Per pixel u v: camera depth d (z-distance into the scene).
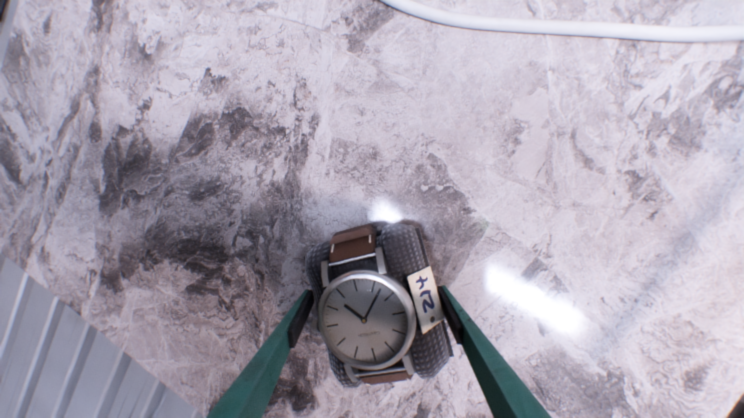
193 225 0.163
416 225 0.133
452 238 0.130
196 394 0.168
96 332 0.197
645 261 0.113
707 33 0.100
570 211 0.118
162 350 0.173
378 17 0.133
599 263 0.117
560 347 0.121
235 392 0.069
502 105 0.122
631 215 0.113
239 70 0.151
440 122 0.128
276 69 0.146
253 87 0.149
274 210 0.150
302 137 0.144
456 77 0.126
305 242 0.147
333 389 0.147
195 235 0.163
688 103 0.107
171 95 0.162
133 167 0.171
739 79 0.103
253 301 0.156
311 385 0.150
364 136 0.137
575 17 0.114
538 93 0.119
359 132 0.137
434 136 0.129
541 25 0.113
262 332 0.155
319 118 0.142
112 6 0.169
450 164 0.128
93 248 0.182
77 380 0.203
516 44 0.120
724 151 0.105
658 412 0.114
